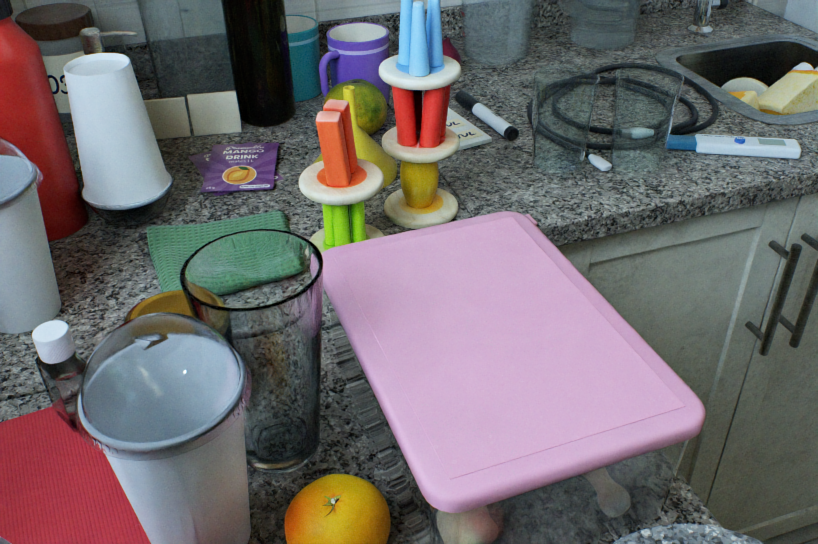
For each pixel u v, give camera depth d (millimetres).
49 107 760
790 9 1444
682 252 954
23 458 576
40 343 555
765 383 1148
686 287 991
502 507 537
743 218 944
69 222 816
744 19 1351
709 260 977
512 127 981
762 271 1008
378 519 484
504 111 1060
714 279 1000
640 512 533
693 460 1209
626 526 524
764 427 1228
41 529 526
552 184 898
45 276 687
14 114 735
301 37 1045
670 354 1054
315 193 718
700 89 1095
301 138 1003
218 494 456
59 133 780
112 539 519
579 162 940
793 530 1529
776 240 984
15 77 720
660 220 873
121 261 784
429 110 763
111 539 519
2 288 663
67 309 723
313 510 478
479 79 1152
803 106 1117
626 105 1070
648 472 560
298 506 486
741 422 1184
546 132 989
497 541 516
